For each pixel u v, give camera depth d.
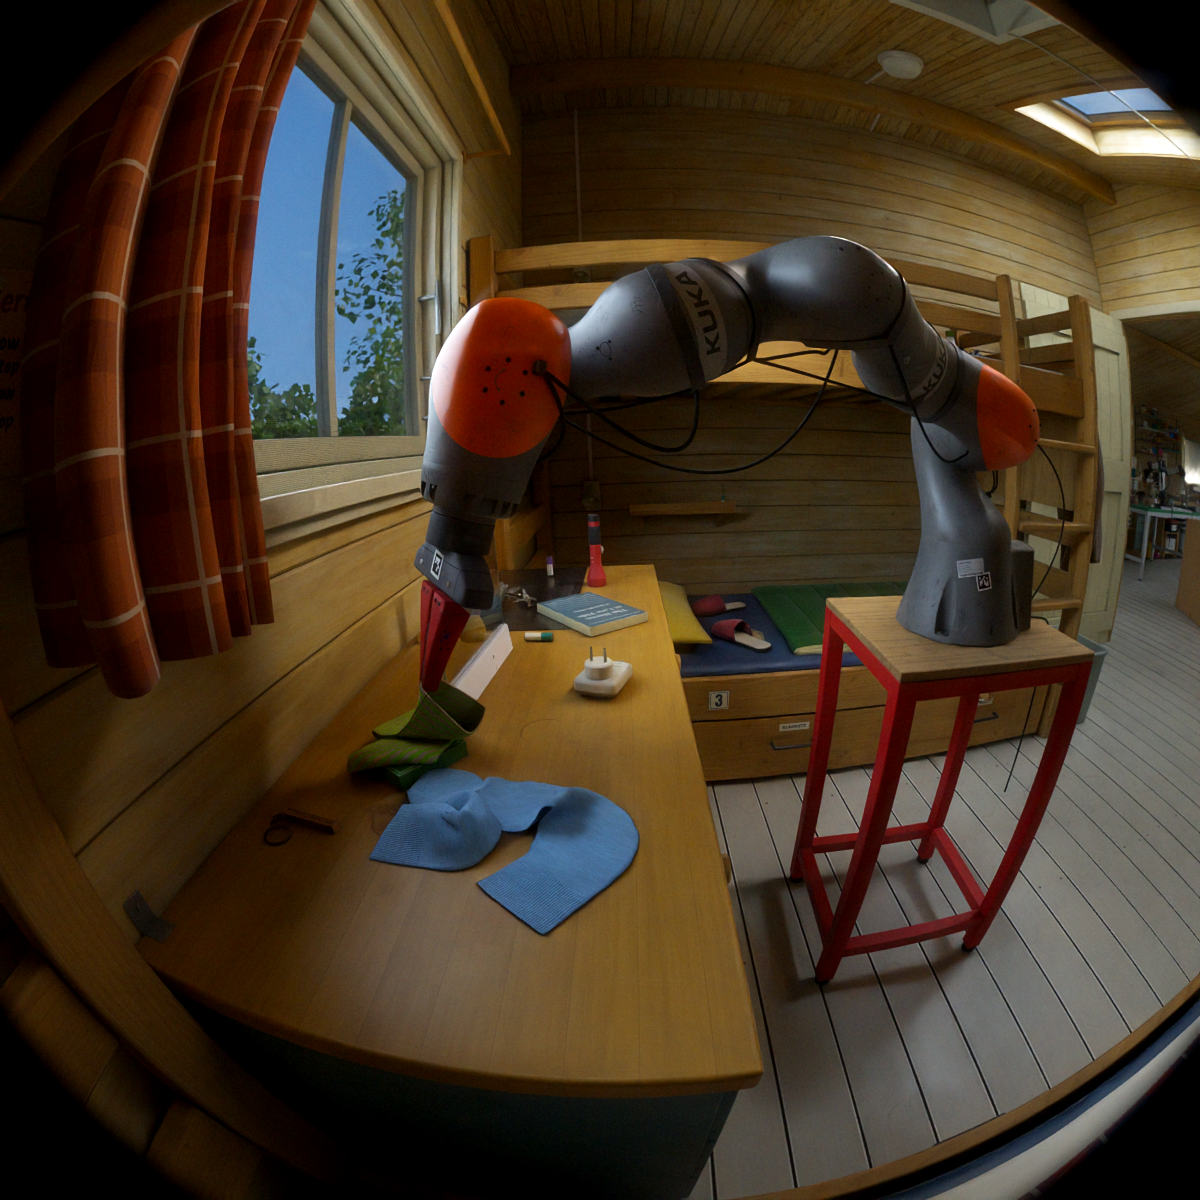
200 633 0.216
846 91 1.483
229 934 0.276
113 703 0.283
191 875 0.330
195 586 0.212
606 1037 0.238
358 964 0.279
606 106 1.830
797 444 2.261
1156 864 0.801
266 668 0.510
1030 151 1.446
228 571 0.236
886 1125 0.494
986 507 0.735
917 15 0.759
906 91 1.426
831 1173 0.425
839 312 0.486
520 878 0.376
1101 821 1.075
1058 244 1.856
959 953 0.847
